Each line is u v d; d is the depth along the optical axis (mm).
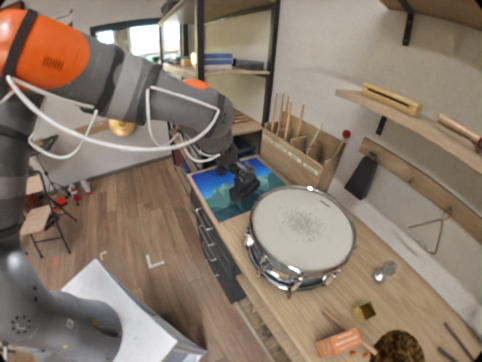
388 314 454
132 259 1490
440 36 295
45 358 196
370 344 387
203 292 1334
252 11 974
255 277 604
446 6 189
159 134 2546
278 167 1089
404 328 399
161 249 1612
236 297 1126
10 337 105
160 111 316
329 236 566
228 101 393
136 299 832
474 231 334
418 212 549
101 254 1472
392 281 553
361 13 487
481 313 268
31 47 114
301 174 934
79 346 260
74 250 1442
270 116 1225
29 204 1558
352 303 510
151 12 1560
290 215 637
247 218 817
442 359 258
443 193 434
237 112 1503
